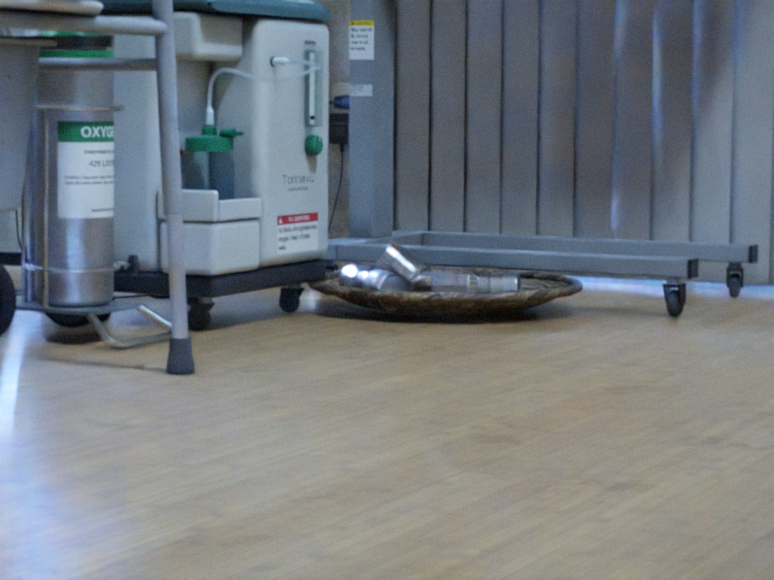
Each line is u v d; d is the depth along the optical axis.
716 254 3.404
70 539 1.513
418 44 3.741
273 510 1.626
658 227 3.558
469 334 2.858
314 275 3.100
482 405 2.194
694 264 3.086
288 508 1.634
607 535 1.542
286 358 2.578
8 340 2.744
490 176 3.697
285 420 2.081
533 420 2.094
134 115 2.859
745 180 3.474
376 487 1.726
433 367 2.503
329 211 3.931
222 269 2.839
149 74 2.844
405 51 3.758
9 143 2.196
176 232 2.405
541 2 3.629
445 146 3.734
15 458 1.850
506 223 3.694
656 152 3.550
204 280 2.836
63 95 2.680
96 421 2.065
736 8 3.463
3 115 2.178
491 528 1.564
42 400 2.205
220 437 1.974
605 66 3.574
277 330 2.888
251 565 1.434
